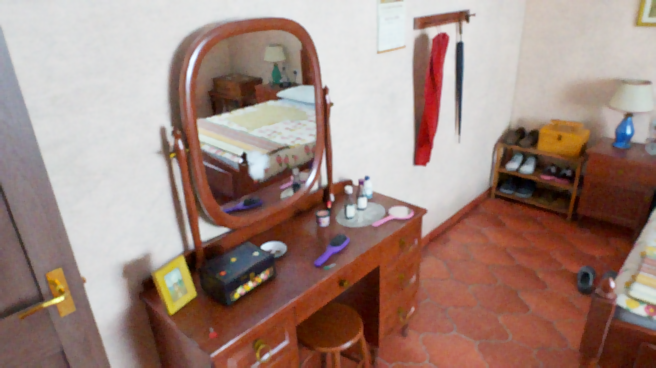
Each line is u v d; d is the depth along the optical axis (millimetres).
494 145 3756
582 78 3390
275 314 1510
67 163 1353
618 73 3221
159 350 1736
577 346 2345
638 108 2967
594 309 1807
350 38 2126
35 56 1222
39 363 1304
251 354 1498
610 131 3380
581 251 3132
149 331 1725
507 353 2321
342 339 1851
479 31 3046
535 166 3749
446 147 3131
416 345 2395
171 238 1690
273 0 1748
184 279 1554
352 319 1956
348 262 1755
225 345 1378
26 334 1243
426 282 2881
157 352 1778
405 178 2832
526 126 3798
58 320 1296
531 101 3702
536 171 3698
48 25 1225
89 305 1350
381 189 2662
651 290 1837
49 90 1268
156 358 1782
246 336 1433
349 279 1815
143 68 1447
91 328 1374
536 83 3628
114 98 1405
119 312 1610
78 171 1382
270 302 1553
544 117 3674
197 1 1522
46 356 1299
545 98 3619
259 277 1619
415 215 2072
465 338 2428
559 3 3327
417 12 2466
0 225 1140
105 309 1567
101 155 1421
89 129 1374
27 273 1216
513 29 3439
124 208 1523
